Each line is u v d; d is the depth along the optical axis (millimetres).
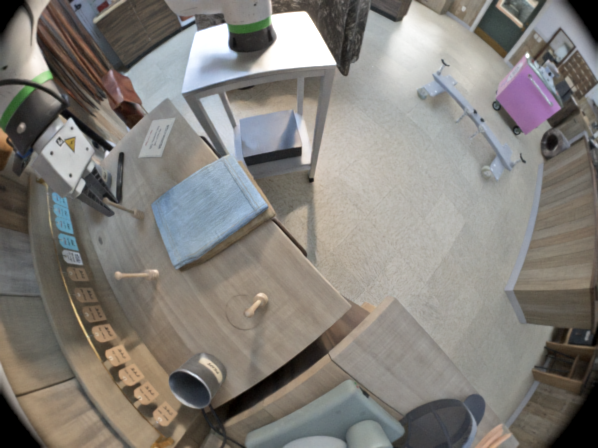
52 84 100
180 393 218
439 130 1432
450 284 1149
